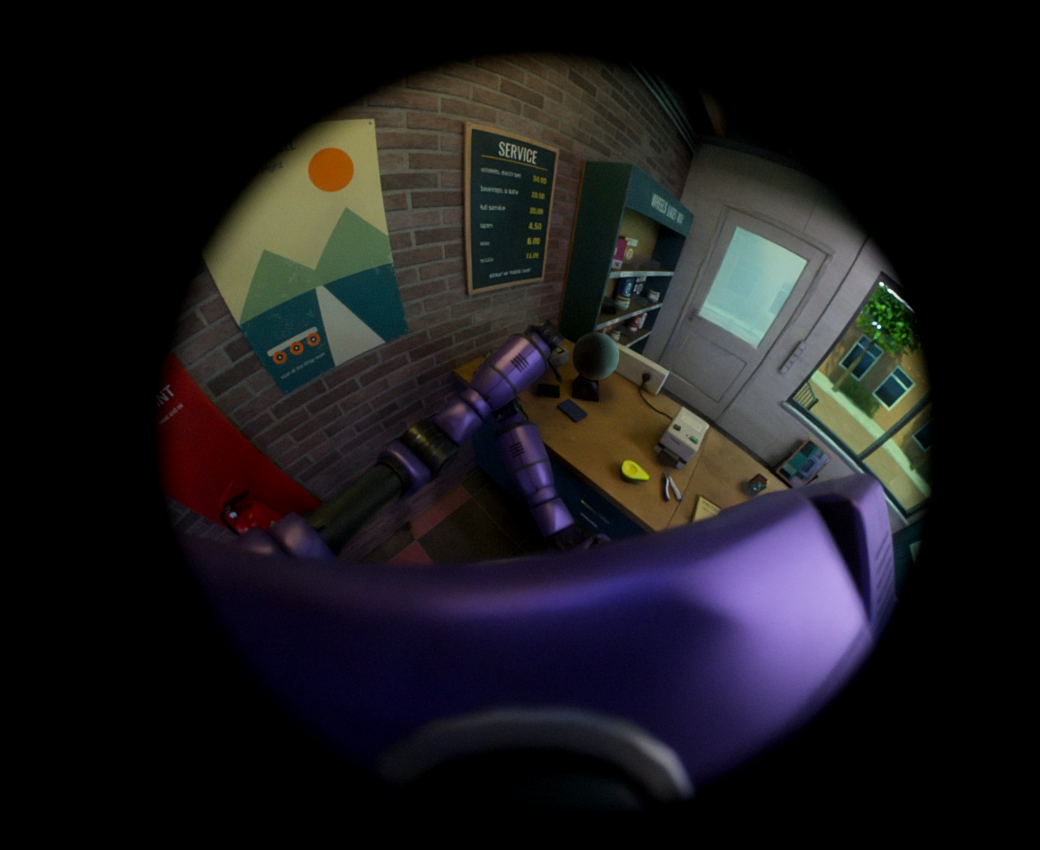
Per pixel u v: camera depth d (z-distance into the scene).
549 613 0.062
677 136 0.834
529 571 0.076
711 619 0.060
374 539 1.261
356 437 0.835
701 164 1.093
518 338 0.576
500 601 0.064
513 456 0.646
